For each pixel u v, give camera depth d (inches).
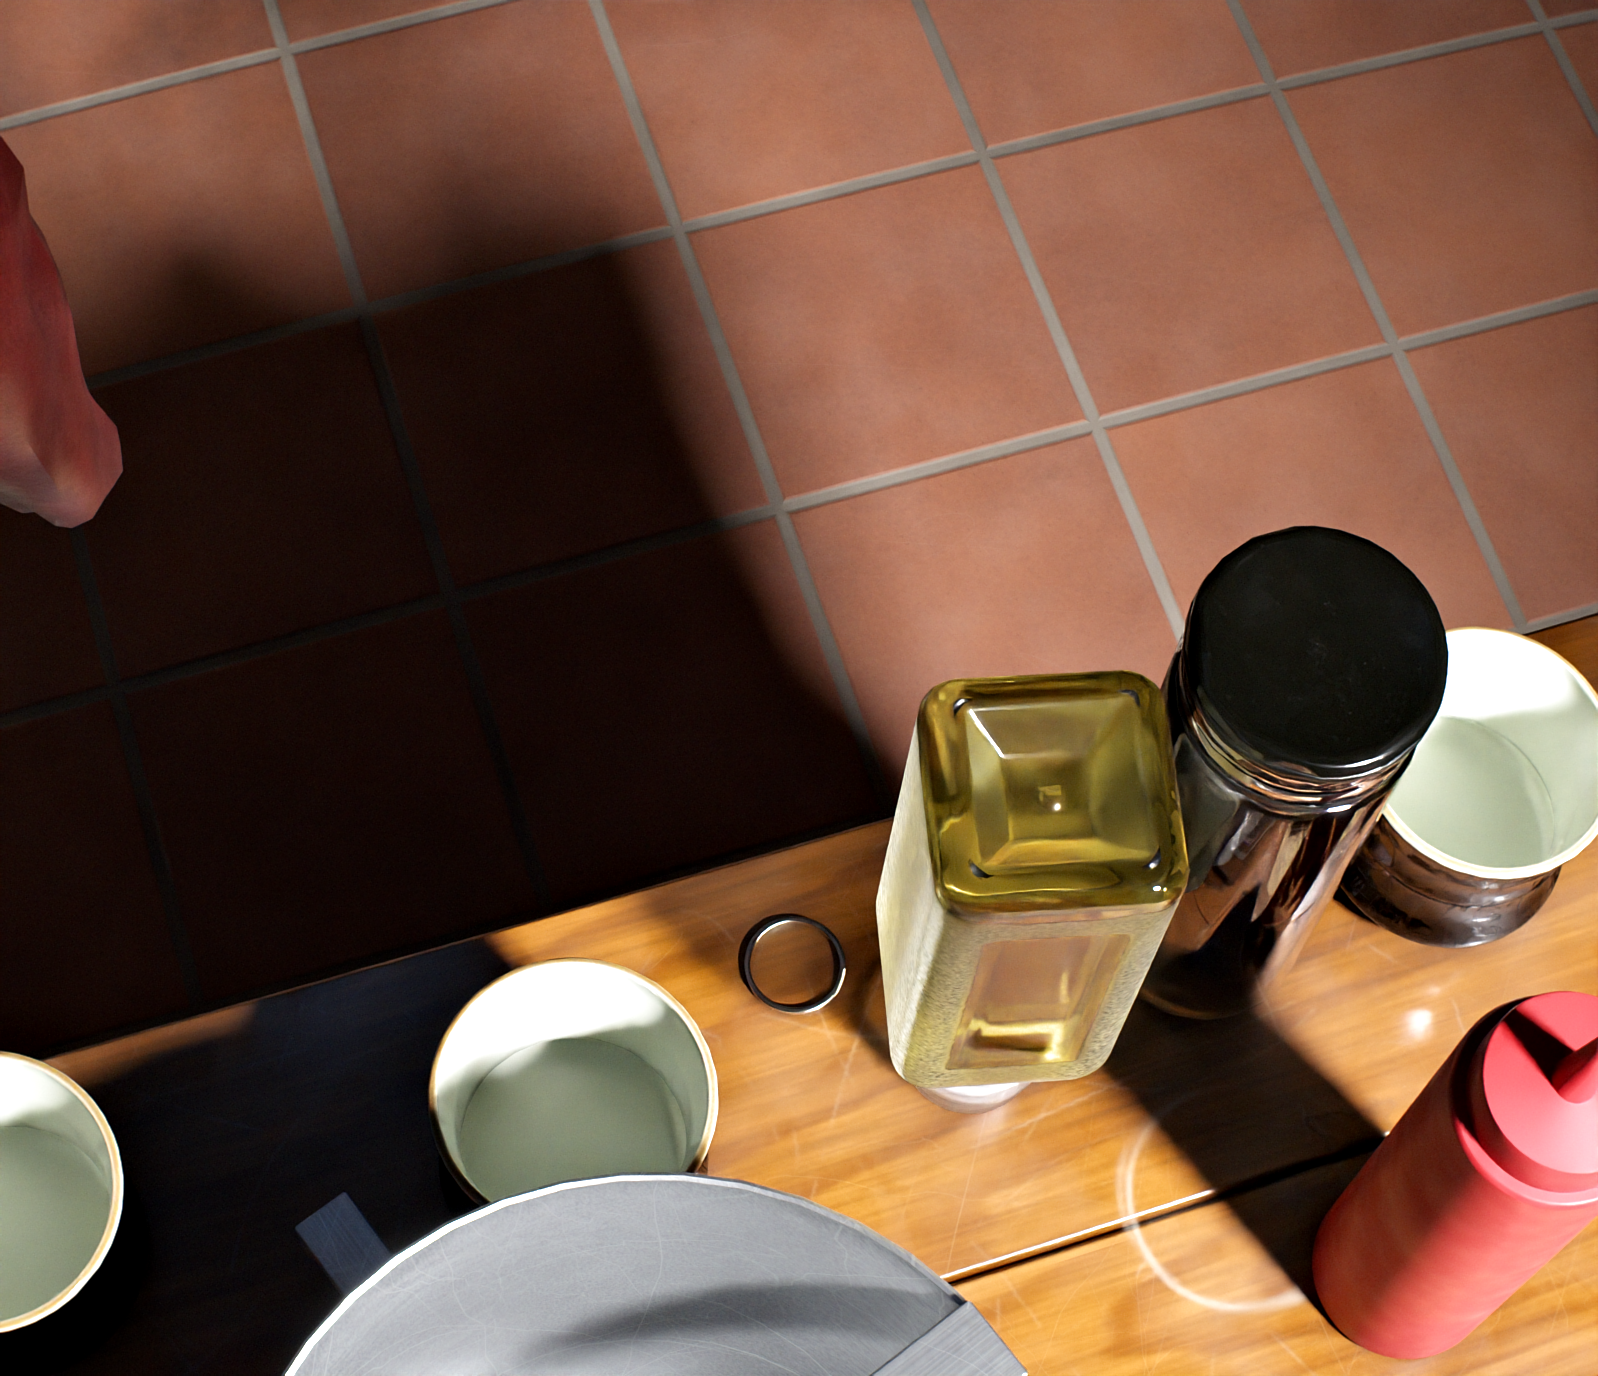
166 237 77.15
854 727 72.72
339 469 74.77
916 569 74.41
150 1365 35.35
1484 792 38.69
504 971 37.46
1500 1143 30.04
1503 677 37.33
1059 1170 36.79
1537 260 78.80
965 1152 36.83
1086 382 76.67
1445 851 38.35
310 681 72.55
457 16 80.19
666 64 79.86
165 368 75.67
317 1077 36.82
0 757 71.43
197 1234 36.00
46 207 77.37
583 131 78.92
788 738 72.53
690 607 73.74
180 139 78.33
